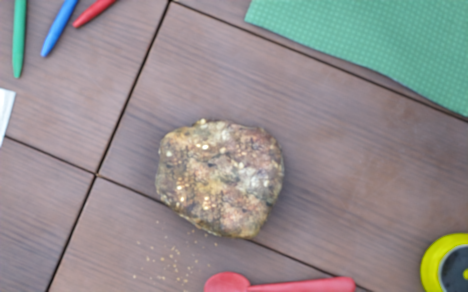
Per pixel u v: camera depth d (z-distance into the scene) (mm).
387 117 775
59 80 809
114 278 810
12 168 817
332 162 782
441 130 770
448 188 771
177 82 796
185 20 793
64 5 796
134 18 798
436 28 765
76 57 806
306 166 785
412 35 766
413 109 772
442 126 770
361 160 779
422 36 766
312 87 782
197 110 795
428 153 772
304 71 782
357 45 772
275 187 753
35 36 810
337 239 784
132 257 807
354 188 781
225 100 791
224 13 789
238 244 795
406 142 774
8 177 818
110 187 807
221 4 789
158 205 802
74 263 814
